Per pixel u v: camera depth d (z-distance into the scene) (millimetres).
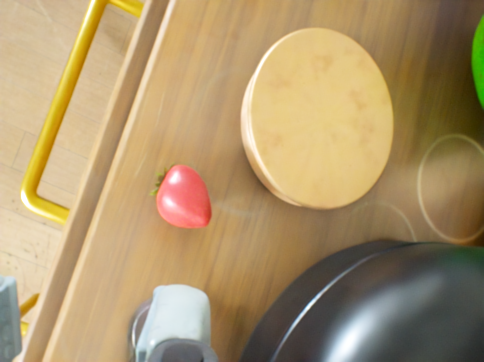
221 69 221
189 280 210
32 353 201
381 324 141
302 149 206
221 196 217
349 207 235
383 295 148
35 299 448
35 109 943
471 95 260
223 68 221
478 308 143
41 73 951
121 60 997
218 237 215
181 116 214
